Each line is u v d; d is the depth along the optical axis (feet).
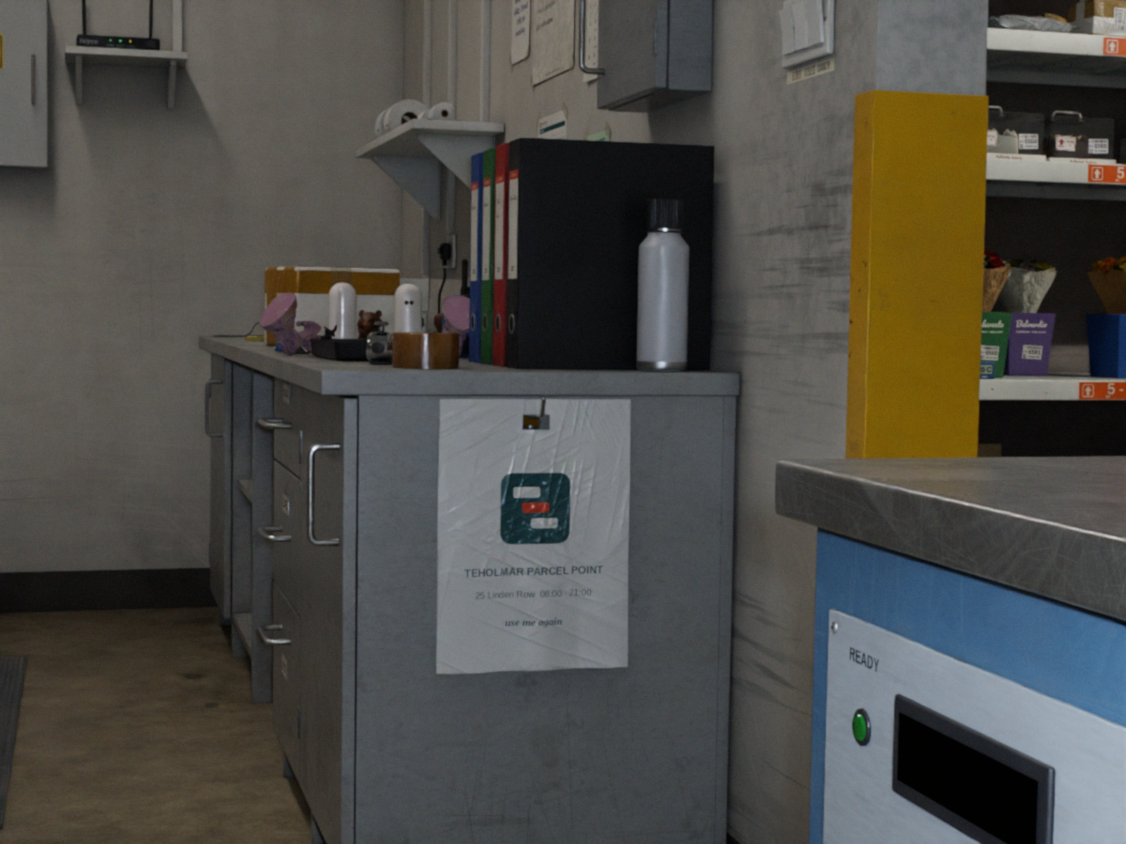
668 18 8.218
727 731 8.038
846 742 2.355
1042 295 16.969
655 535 7.881
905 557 2.209
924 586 2.159
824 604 2.449
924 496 2.056
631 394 7.793
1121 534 1.682
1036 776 1.867
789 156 7.390
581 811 7.876
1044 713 1.871
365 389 7.474
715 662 8.000
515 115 12.022
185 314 15.814
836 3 6.928
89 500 15.701
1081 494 2.057
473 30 13.294
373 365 8.139
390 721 7.614
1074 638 1.834
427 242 14.989
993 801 1.953
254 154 15.881
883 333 6.655
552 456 7.606
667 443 7.866
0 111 14.971
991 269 16.126
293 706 9.256
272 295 11.589
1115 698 1.761
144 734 11.256
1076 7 16.279
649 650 7.910
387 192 16.226
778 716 7.520
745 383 7.884
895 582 2.236
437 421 7.580
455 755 7.702
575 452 7.635
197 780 10.189
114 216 15.592
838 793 2.380
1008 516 1.870
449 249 13.962
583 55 8.956
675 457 7.881
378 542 7.547
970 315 6.747
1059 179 15.793
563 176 7.952
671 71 8.219
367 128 16.137
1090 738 1.786
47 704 12.050
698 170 8.132
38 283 15.459
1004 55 17.111
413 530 7.584
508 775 7.773
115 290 15.638
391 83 16.167
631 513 7.844
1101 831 1.767
